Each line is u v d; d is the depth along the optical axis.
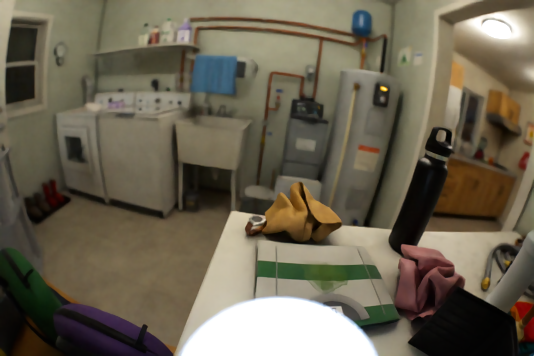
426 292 0.234
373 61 1.874
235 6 1.806
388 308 0.243
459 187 2.167
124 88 2.185
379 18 1.693
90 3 1.553
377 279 0.301
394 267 0.351
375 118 1.513
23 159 1.271
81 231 1.410
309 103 1.898
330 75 1.983
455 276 0.225
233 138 1.689
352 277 0.305
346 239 0.435
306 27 1.833
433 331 0.169
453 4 0.759
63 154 1.640
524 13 0.444
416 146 1.380
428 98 1.226
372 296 0.266
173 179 1.938
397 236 0.396
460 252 0.379
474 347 0.115
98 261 1.194
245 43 1.945
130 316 0.901
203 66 1.615
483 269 0.306
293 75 1.955
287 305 0.114
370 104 1.494
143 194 1.750
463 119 2.427
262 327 0.093
